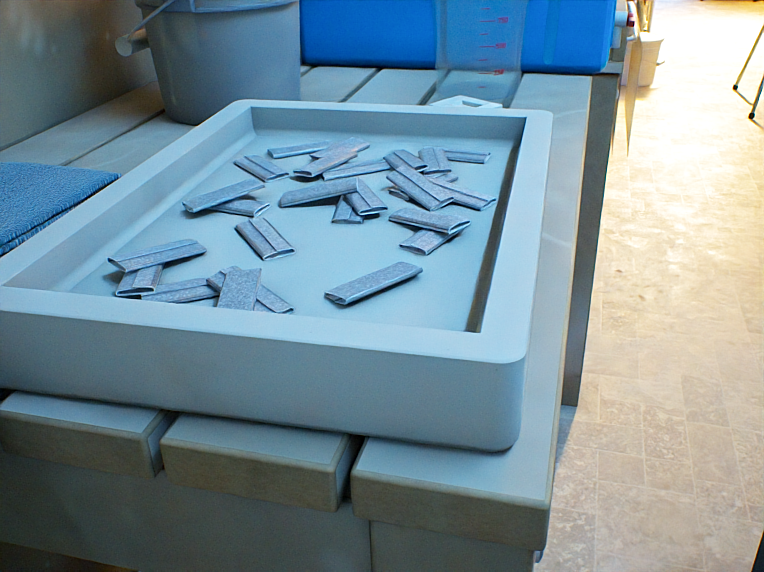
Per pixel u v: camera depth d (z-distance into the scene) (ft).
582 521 4.387
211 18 2.522
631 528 4.331
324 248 1.606
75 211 1.592
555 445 1.180
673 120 11.281
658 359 5.812
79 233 1.518
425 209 1.779
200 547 1.377
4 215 1.861
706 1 21.111
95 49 3.014
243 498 1.282
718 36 16.743
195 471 1.221
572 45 3.211
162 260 1.513
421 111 2.196
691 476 4.689
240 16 2.541
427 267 1.517
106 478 1.352
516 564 1.156
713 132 10.725
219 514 1.318
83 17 2.924
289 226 1.712
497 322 1.157
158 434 1.261
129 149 2.529
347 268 1.522
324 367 1.141
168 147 1.958
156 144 2.570
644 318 6.346
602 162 4.446
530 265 1.321
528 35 3.237
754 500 4.498
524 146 1.893
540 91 3.059
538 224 1.474
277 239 1.615
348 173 1.978
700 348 5.930
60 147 2.567
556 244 1.805
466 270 1.501
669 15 19.270
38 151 2.535
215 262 1.561
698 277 6.955
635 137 10.614
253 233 1.651
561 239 1.829
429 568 1.211
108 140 2.638
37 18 2.684
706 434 5.031
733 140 10.391
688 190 8.828
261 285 1.415
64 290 1.464
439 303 1.389
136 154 2.481
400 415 1.153
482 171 1.996
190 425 1.240
